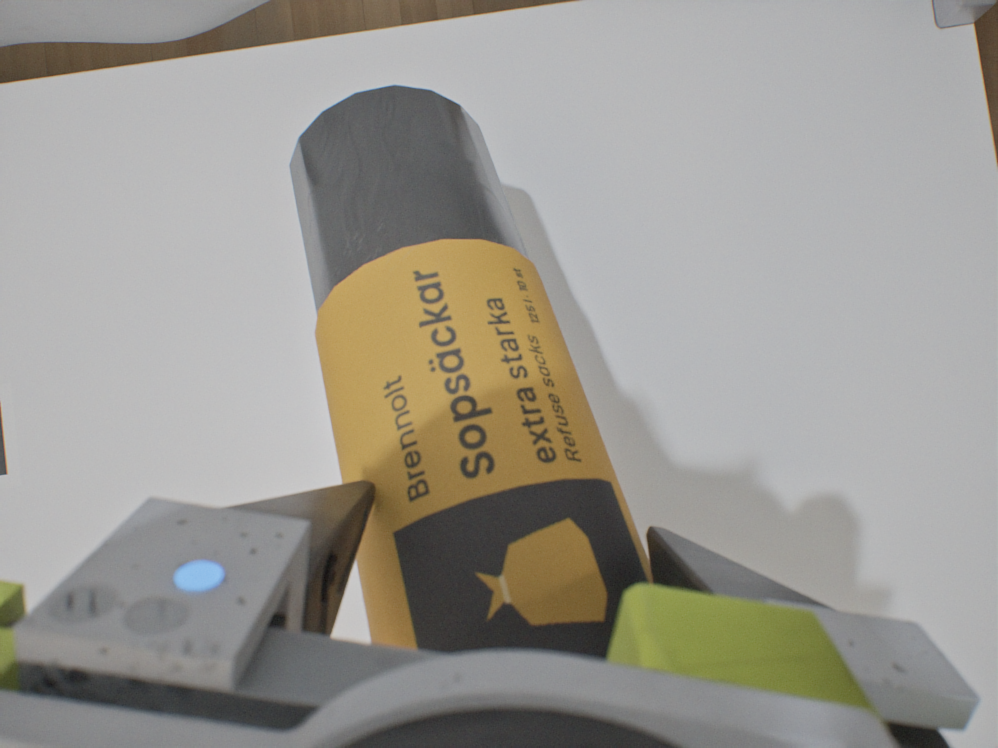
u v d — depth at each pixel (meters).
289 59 0.333
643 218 0.322
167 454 0.326
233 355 0.327
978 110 0.317
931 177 0.317
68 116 0.337
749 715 0.060
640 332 0.319
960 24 0.318
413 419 0.157
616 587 0.143
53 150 0.336
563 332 0.320
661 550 0.146
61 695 0.072
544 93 0.327
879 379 0.313
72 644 0.069
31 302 0.333
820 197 0.319
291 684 0.073
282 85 0.333
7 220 0.335
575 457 0.158
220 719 0.072
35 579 0.325
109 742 0.063
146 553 0.083
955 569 0.307
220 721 0.072
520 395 0.160
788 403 0.314
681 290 0.319
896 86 0.320
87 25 0.323
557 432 0.159
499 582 0.138
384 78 0.331
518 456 0.151
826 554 0.310
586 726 0.057
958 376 0.312
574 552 0.143
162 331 0.329
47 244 0.334
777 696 0.063
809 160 0.320
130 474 0.326
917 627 0.095
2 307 0.333
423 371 0.161
